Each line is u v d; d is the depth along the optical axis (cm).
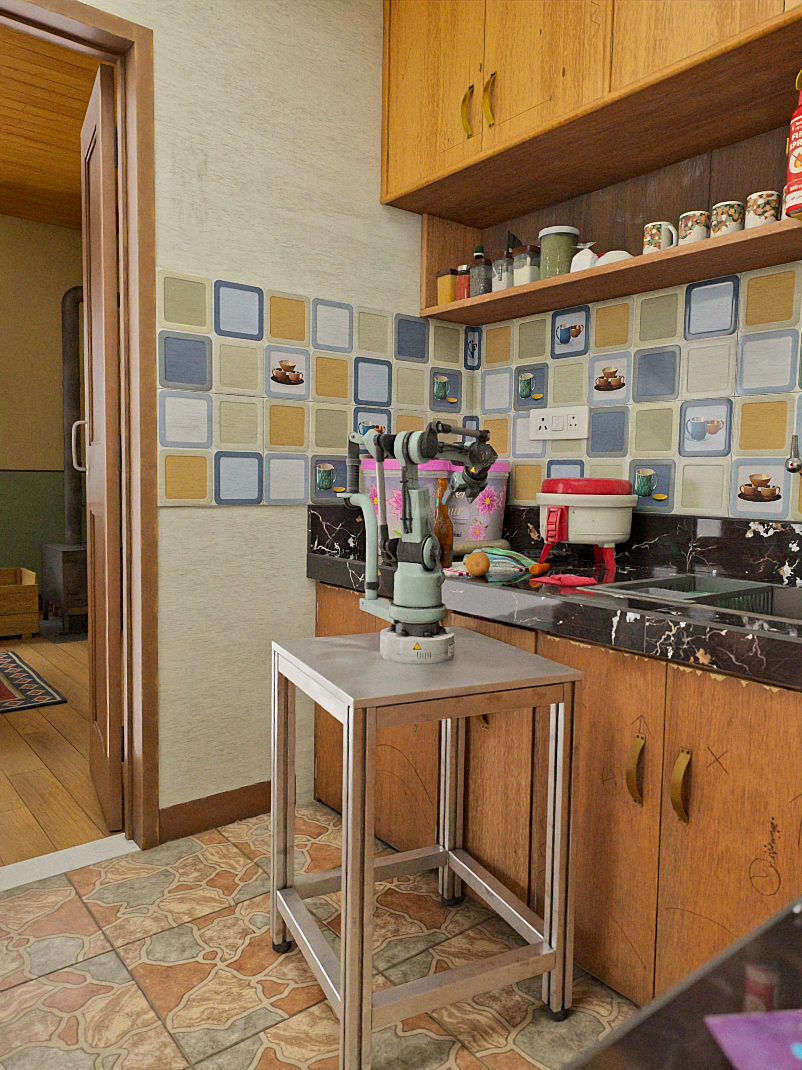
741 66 155.9
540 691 135.0
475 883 166.6
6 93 345.6
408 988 129.9
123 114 194.3
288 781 158.7
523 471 249.1
